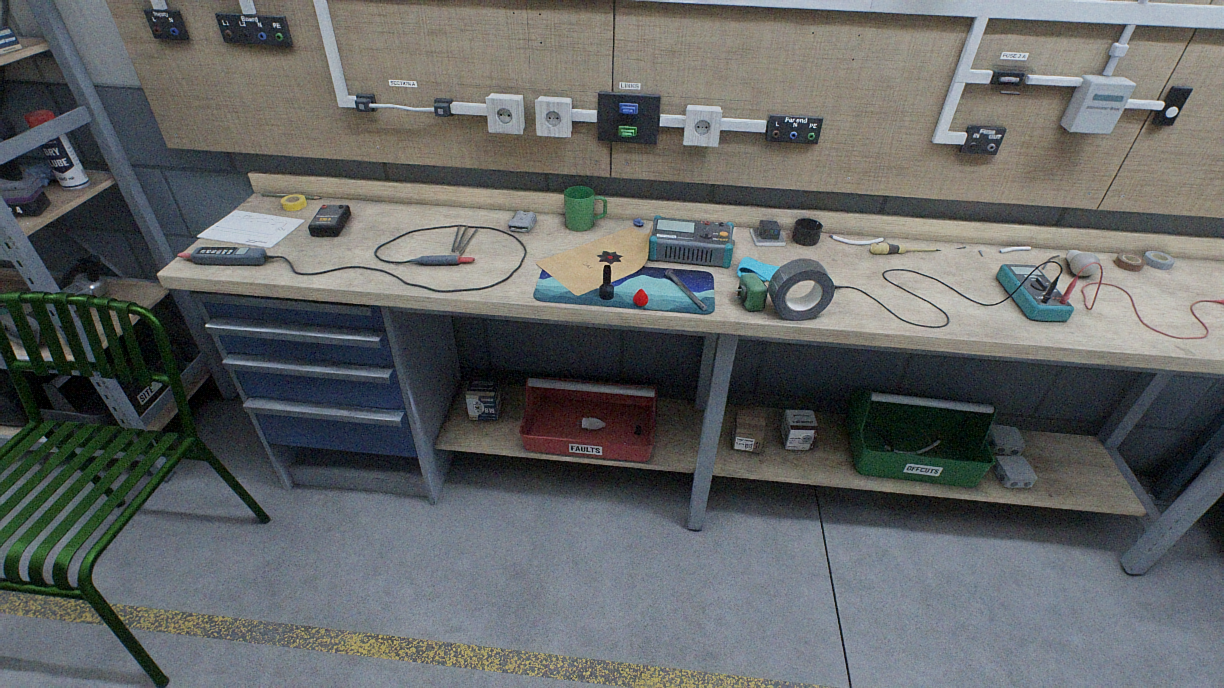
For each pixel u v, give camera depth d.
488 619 1.748
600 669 1.651
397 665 1.647
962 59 1.403
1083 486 1.902
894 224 1.697
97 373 1.786
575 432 2.014
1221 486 1.632
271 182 1.811
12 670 1.615
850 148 1.562
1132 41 1.359
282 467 2.011
